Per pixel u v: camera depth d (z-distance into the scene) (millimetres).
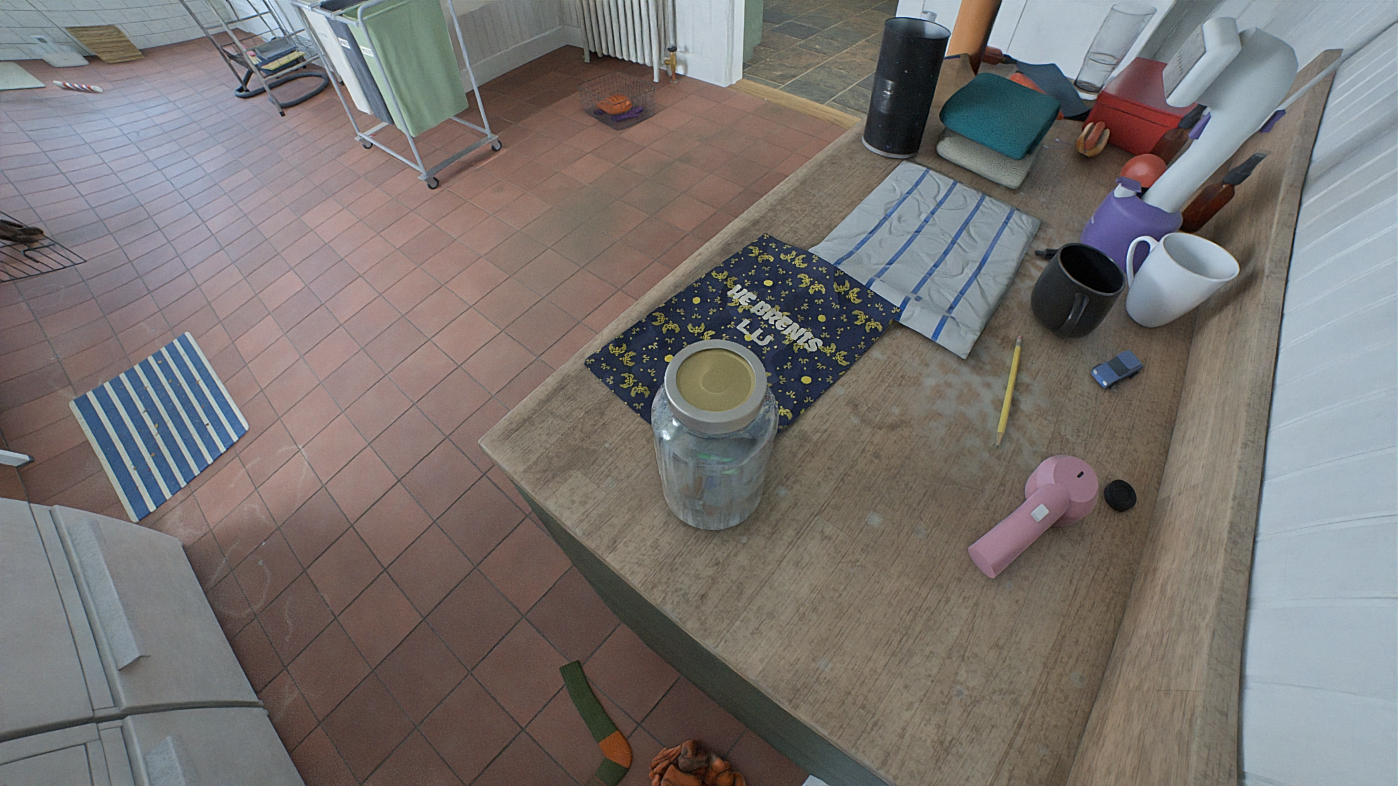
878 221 708
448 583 1351
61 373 1842
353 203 2396
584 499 501
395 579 1355
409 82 2025
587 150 2503
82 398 1754
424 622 1289
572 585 1346
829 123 2595
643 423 546
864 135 826
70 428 1679
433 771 1079
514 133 2655
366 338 1865
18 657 828
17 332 1987
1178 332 592
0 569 925
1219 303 564
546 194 2305
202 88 3569
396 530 1438
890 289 615
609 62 3137
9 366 1870
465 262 2071
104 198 2637
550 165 2443
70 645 888
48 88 3532
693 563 463
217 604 1300
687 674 1019
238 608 1294
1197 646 311
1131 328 598
